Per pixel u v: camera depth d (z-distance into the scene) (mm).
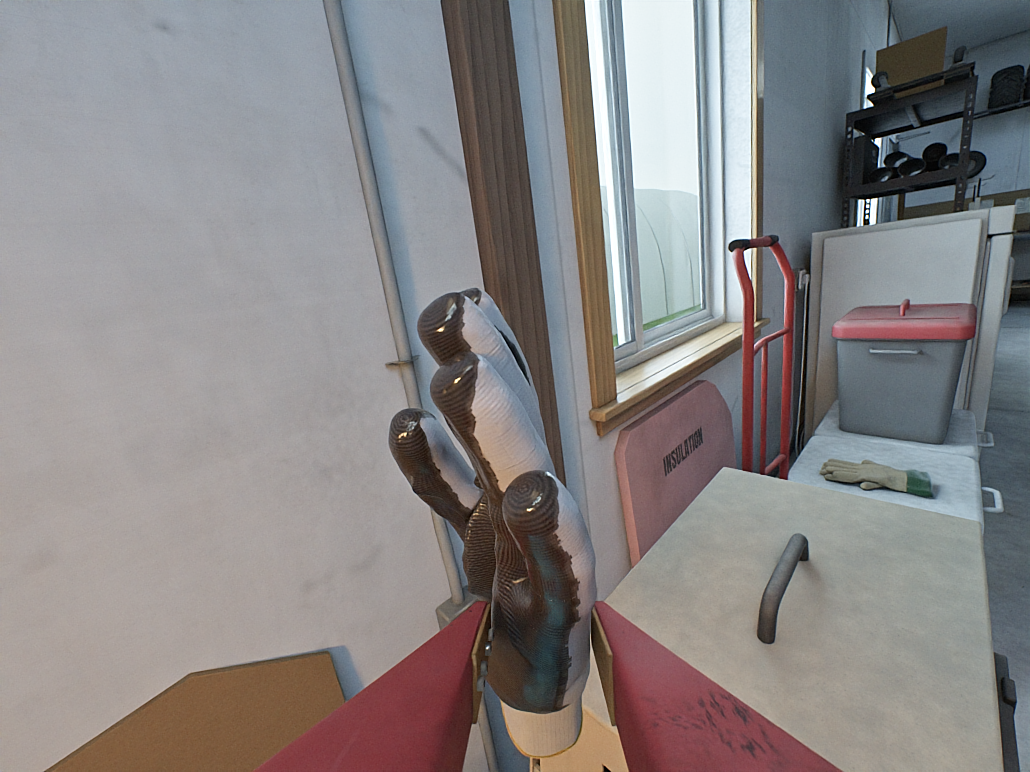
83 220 379
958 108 2559
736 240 886
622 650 104
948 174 2172
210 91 434
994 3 3863
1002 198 5011
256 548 502
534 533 87
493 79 639
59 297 372
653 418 1116
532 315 744
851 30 2588
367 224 563
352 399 570
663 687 87
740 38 1467
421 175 613
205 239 442
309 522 543
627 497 1050
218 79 438
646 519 1095
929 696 345
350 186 543
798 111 1921
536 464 102
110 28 379
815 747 322
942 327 1309
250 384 483
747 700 364
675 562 539
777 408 2096
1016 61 4678
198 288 442
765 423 1074
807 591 465
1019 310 4694
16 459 363
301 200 504
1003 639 1169
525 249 718
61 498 384
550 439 808
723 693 85
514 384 111
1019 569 1385
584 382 937
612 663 104
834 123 2460
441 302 102
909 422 1455
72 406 384
